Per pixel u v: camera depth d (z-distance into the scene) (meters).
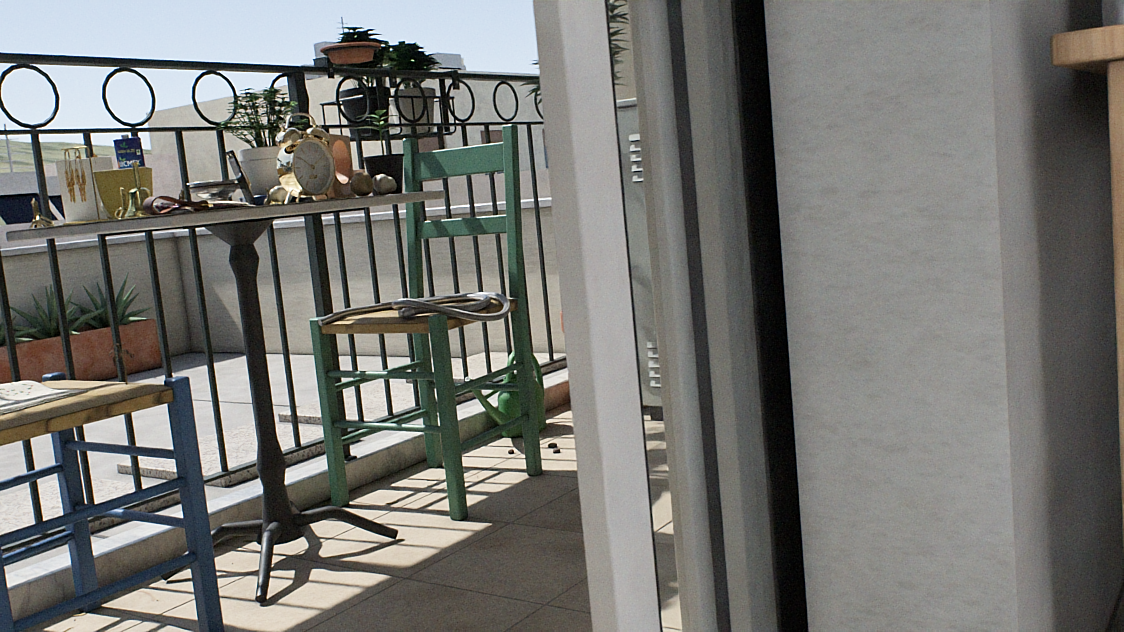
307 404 3.690
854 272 0.976
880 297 0.965
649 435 2.899
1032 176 1.013
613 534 0.780
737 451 0.963
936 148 0.917
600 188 0.770
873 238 0.961
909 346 0.957
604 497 0.775
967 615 0.964
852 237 0.972
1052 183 1.097
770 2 0.982
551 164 0.756
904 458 0.975
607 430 0.775
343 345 4.982
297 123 2.567
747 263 1.043
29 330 4.683
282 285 5.165
